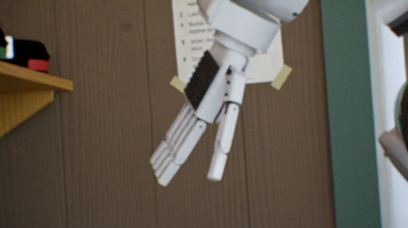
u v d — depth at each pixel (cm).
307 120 237.5
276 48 239.1
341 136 234.7
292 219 237.0
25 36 247.4
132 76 243.4
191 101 132.9
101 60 244.6
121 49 244.1
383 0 133.2
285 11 129.8
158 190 241.5
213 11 127.9
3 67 197.3
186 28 242.1
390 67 248.6
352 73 235.0
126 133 243.1
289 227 237.0
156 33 243.1
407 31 142.8
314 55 237.9
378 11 133.0
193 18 242.0
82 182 244.0
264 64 239.3
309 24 238.4
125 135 243.1
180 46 242.1
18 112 237.1
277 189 237.8
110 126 243.7
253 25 129.0
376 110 235.5
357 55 235.0
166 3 243.1
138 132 242.7
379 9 133.0
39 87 228.8
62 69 245.8
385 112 239.4
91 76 244.8
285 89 238.5
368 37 236.4
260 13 135.2
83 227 243.5
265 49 131.5
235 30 129.2
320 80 237.5
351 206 233.8
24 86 224.4
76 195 244.1
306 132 237.4
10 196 246.2
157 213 241.3
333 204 235.9
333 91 235.4
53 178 245.0
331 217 235.9
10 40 221.8
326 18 236.3
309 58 238.0
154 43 243.1
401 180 247.2
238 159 239.3
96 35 245.0
